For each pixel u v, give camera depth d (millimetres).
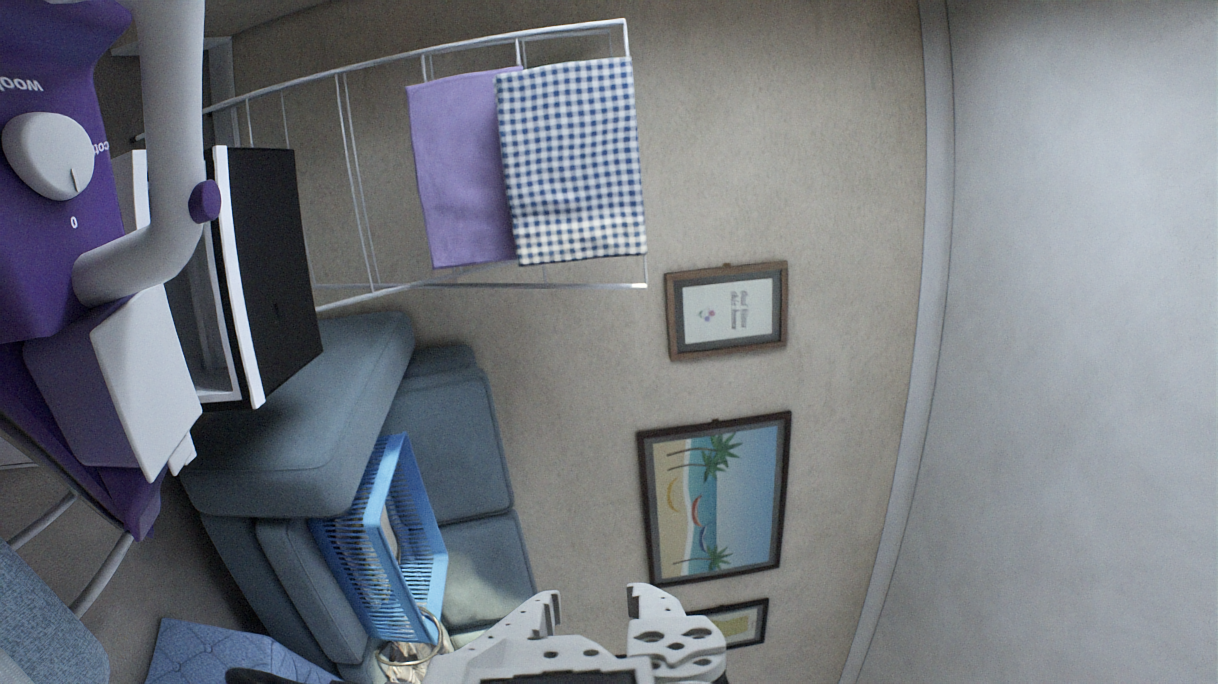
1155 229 953
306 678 1128
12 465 674
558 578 2485
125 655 912
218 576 1389
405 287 1641
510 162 1331
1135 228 1020
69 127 179
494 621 2233
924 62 1783
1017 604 1545
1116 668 1068
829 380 2220
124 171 603
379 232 1869
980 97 1611
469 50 1684
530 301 2004
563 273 1977
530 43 1694
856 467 2398
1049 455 1459
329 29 1600
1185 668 925
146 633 984
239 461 1176
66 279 184
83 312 195
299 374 1541
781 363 2173
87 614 850
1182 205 871
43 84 176
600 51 1722
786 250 2011
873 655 2776
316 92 1674
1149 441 1009
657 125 1822
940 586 2127
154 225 186
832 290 2081
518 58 1329
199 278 1009
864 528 2547
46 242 174
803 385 2218
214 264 871
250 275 970
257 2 1200
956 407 2036
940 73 1774
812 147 1883
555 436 2207
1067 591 1281
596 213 1393
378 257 1900
